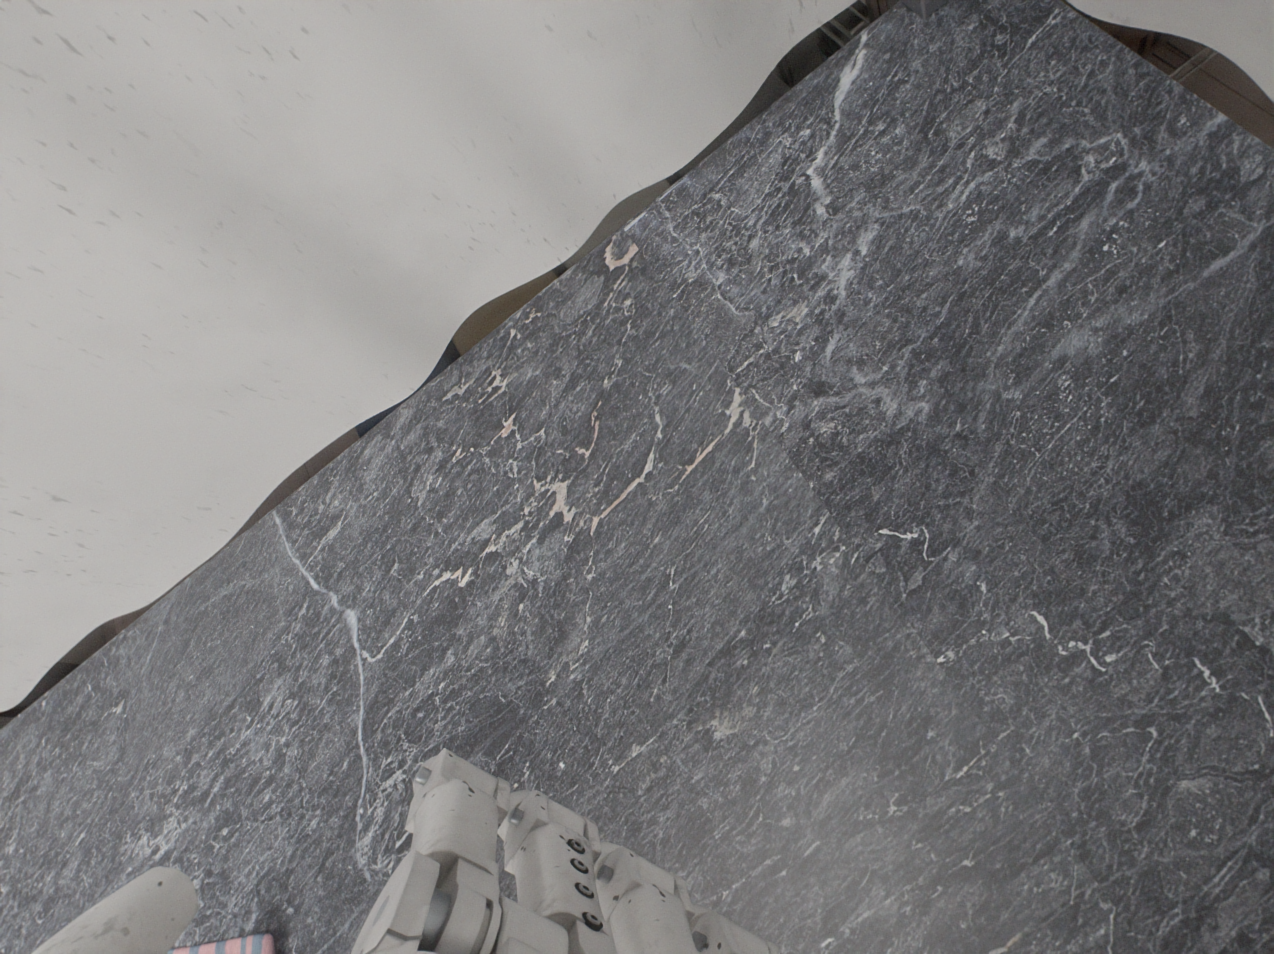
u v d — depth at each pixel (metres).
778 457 0.506
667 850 0.463
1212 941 0.357
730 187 0.582
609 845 0.174
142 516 0.621
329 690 0.595
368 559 0.617
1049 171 0.489
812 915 0.424
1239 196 0.442
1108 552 0.417
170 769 0.636
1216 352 0.424
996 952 0.387
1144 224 0.458
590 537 0.544
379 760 0.560
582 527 0.549
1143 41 1.131
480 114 0.505
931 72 0.542
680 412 0.544
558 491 0.565
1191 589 0.398
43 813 0.679
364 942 0.102
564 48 0.495
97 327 0.498
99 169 0.423
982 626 0.431
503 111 0.514
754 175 0.576
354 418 0.656
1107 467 0.429
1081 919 0.378
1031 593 0.426
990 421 0.460
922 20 0.557
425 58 0.463
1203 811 0.371
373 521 0.626
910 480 0.469
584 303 0.605
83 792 0.667
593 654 0.518
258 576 0.659
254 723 0.615
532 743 0.517
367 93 0.463
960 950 0.393
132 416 0.563
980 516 0.448
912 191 0.522
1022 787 0.403
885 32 0.567
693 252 0.578
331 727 0.585
